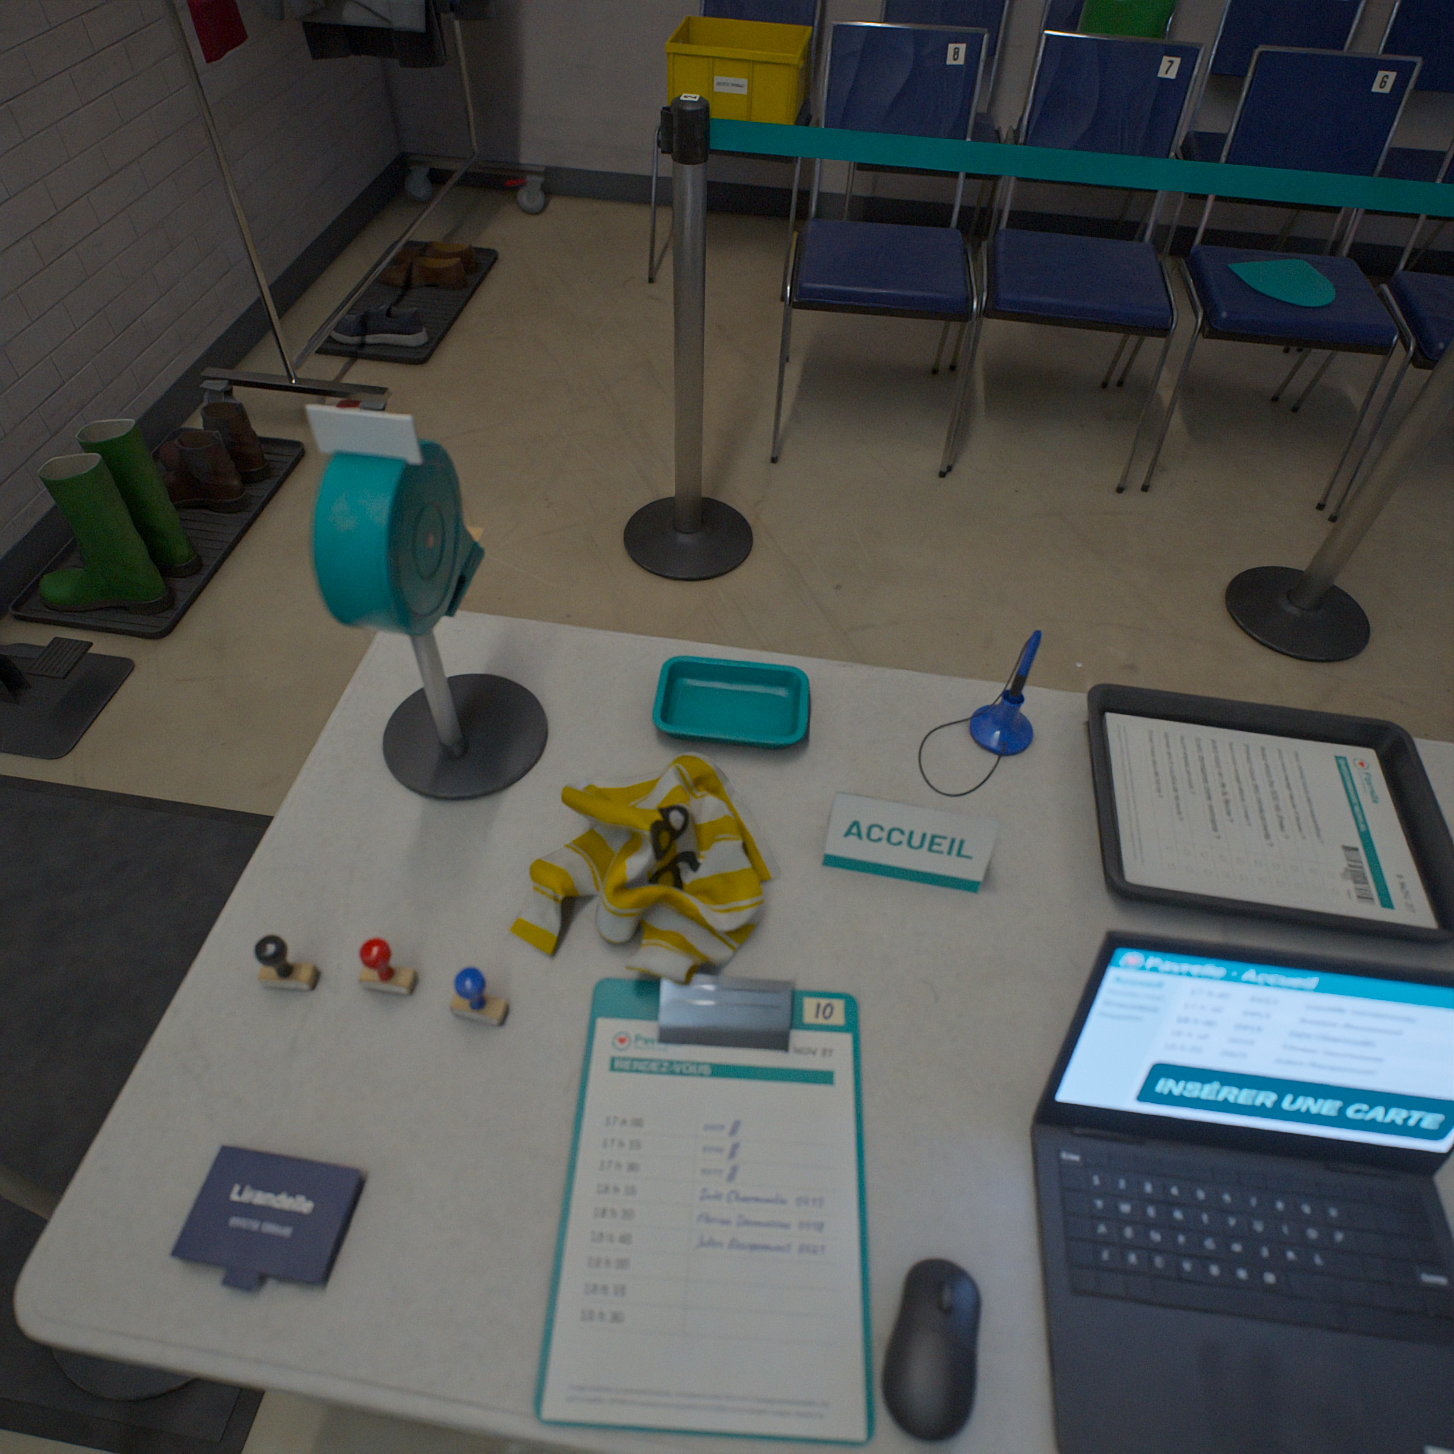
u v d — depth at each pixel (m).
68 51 2.130
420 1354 0.671
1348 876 0.926
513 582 2.282
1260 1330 0.684
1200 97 3.025
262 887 0.903
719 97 2.900
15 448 2.137
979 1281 0.710
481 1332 0.680
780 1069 0.802
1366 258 3.426
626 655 1.109
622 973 0.858
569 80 3.403
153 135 2.413
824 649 2.168
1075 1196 0.736
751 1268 0.707
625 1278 0.701
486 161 3.504
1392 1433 0.648
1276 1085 0.716
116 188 2.319
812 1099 0.787
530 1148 0.760
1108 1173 0.749
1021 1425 0.655
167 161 2.473
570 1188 0.740
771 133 1.694
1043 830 0.969
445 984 0.846
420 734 1.005
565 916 0.892
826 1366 0.669
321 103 3.111
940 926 0.897
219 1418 1.238
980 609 2.267
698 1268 0.706
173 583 2.238
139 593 2.123
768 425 2.735
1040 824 0.974
